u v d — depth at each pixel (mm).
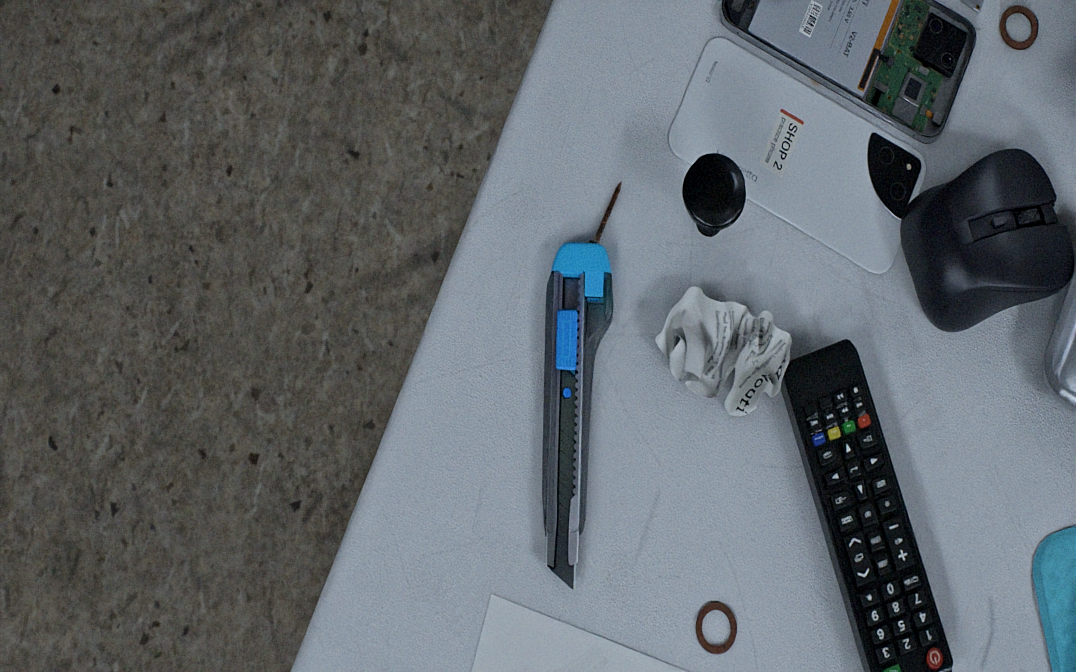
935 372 1076
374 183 1916
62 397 1857
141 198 1914
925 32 1127
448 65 1951
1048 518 1052
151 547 1815
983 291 1055
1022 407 1070
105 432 1847
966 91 1124
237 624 1793
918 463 1062
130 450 1842
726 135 1116
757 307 1088
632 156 1115
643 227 1103
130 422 1850
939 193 1069
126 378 1862
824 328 1084
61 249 1900
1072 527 1049
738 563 1047
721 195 1054
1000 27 1133
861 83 1119
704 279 1093
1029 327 1083
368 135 1931
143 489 1831
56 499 1829
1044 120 1118
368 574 1048
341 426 1846
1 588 1806
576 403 1063
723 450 1065
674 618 1039
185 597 1801
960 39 1126
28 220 1909
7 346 1873
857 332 1083
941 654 1010
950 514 1053
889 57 1127
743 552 1049
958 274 1055
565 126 1121
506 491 1060
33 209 1913
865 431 1047
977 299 1059
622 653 1034
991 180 1071
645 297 1091
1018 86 1125
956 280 1056
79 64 1956
